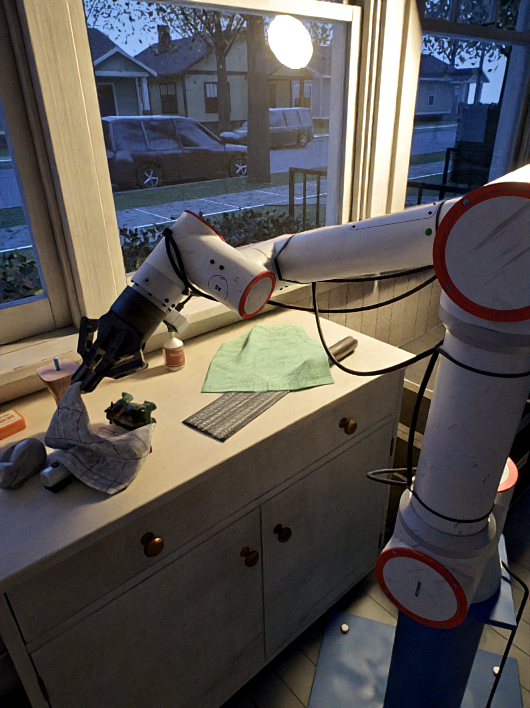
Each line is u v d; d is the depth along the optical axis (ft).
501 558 2.686
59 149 2.710
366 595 4.467
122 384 3.201
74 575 2.183
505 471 2.297
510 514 5.309
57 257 3.079
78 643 2.340
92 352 2.406
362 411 3.368
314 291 2.528
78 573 2.194
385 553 2.007
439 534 1.846
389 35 4.070
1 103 2.632
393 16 4.028
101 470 2.371
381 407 3.527
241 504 2.818
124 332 2.410
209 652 3.122
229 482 2.679
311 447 3.099
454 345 1.564
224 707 3.657
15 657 2.121
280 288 2.569
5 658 3.656
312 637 4.124
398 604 2.078
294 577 3.527
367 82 4.221
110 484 2.302
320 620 4.258
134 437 2.407
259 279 2.237
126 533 2.304
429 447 1.778
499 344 1.415
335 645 4.018
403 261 2.069
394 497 4.802
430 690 2.842
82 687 2.460
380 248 2.082
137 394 3.088
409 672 2.888
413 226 1.977
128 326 2.410
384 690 3.707
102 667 2.508
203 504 2.598
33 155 2.798
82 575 2.213
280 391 3.074
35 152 2.800
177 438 2.677
